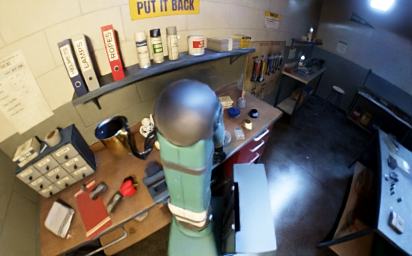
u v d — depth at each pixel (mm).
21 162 388
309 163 1843
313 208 1338
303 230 1165
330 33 2287
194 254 374
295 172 1751
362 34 1689
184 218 303
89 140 833
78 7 408
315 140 2191
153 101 1053
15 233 250
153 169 709
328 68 2738
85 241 444
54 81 509
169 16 766
